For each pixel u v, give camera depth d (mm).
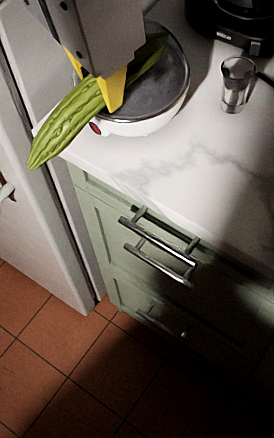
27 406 1446
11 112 760
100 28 374
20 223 1114
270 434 1372
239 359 1115
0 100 727
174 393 1438
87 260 1295
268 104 753
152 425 1401
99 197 888
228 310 950
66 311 1574
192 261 746
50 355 1512
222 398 1424
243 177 694
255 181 690
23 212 1028
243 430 1381
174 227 813
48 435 1406
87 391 1456
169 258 930
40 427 1417
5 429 1420
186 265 906
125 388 1453
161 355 1492
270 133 727
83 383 1467
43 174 922
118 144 734
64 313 1572
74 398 1449
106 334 1532
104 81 452
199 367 1468
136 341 1516
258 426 1383
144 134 720
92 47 384
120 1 367
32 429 1416
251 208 671
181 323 1206
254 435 1373
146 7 927
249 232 654
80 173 857
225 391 1432
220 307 964
